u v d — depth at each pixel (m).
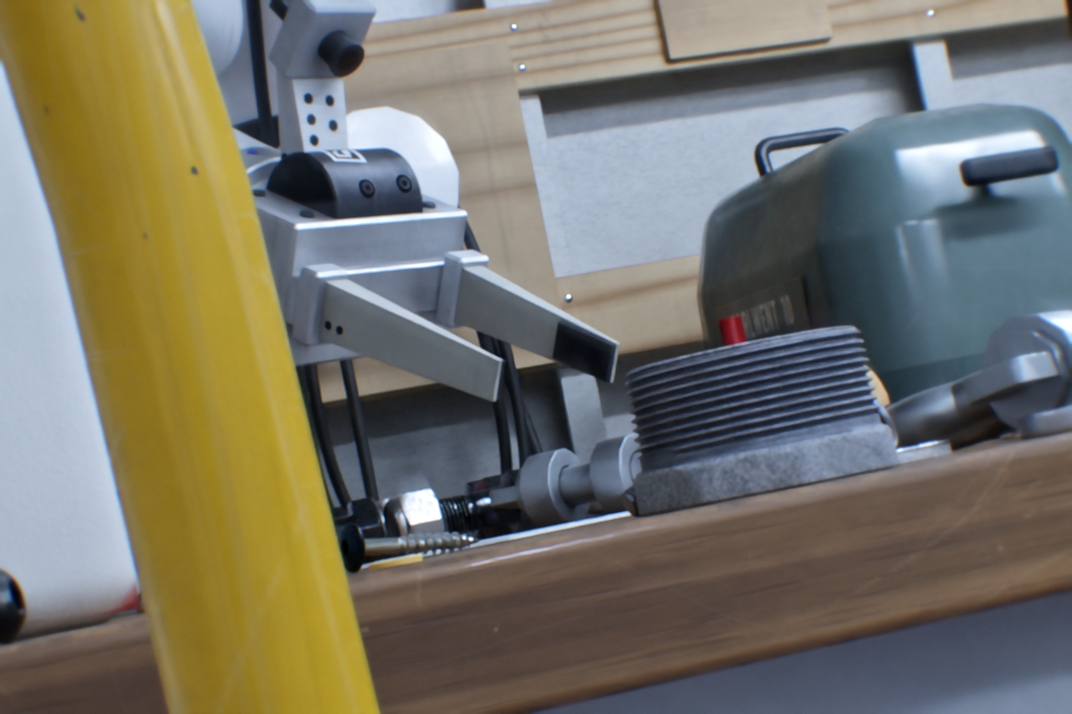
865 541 0.512
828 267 2.037
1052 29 2.847
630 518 0.595
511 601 0.487
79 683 0.459
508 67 2.461
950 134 2.039
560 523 0.784
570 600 0.490
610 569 0.494
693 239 2.674
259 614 0.210
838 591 0.509
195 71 0.216
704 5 2.600
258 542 0.210
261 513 0.211
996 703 0.572
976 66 2.810
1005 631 0.575
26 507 0.543
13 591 0.512
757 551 0.504
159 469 0.211
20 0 0.213
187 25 0.217
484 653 0.484
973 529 0.520
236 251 0.215
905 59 2.783
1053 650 0.578
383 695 0.476
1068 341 0.663
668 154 2.677
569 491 0.781
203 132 0.215
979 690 0.571
